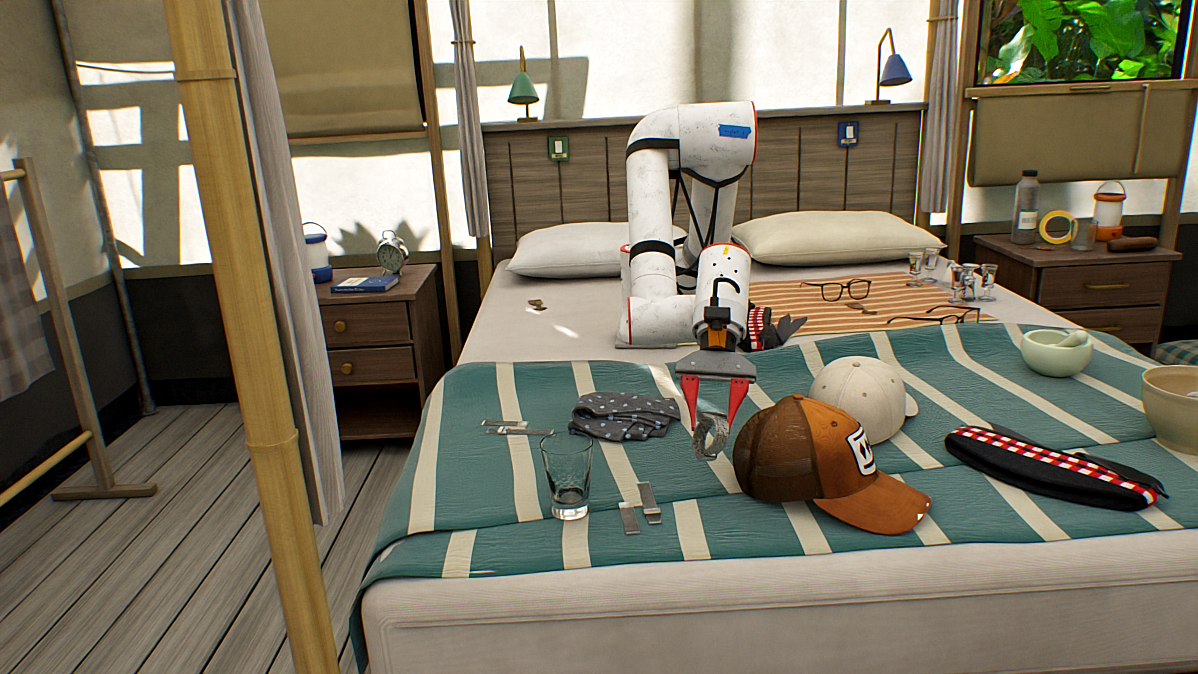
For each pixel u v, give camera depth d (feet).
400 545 3.651
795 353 5.449
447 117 9.257
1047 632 3.403
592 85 9.170
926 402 4.831
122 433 9.623
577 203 9.244
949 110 8.586
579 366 5.527
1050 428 4.405
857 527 3.534
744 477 3.841
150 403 10.100
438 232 9.666
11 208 7.961
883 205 9.316
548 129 8.984
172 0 2.391
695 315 3.862
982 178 9.279
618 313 6.985
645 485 4.029
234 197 2.591
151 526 7.479
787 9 8.979
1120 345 5.558
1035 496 3.749
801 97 9.268
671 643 3.378
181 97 2.505
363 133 9.128
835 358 5.447
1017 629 3.394
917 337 5.553
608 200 9.232
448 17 8.922
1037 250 8.423
